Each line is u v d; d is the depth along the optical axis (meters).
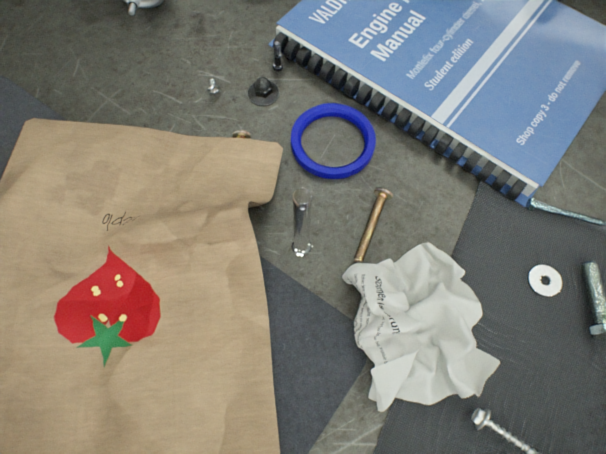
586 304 0.342
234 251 0.329
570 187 0.383
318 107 0.403
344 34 0.424
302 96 0.419
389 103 0.393
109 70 0.431
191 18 0.457
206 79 0.426
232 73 0.429
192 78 0.427
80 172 0.361
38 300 0.325
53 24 0.454
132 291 0.341
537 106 0.393
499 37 0.425
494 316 0.338
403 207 0.375
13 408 0.298
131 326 0.331
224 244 0.328
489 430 0.308
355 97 0.416
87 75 0.428
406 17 0.434
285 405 0.313
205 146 0.391
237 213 0.317
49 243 0.349
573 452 0.302
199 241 0.329
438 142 0.381
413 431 0.307
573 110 0.392
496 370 0.324
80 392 0.314
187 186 0.376
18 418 0.297
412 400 0.310
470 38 0.424
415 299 0.339
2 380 0.303
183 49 0.441
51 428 0.304
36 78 0.427
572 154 0.396
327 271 0.353
